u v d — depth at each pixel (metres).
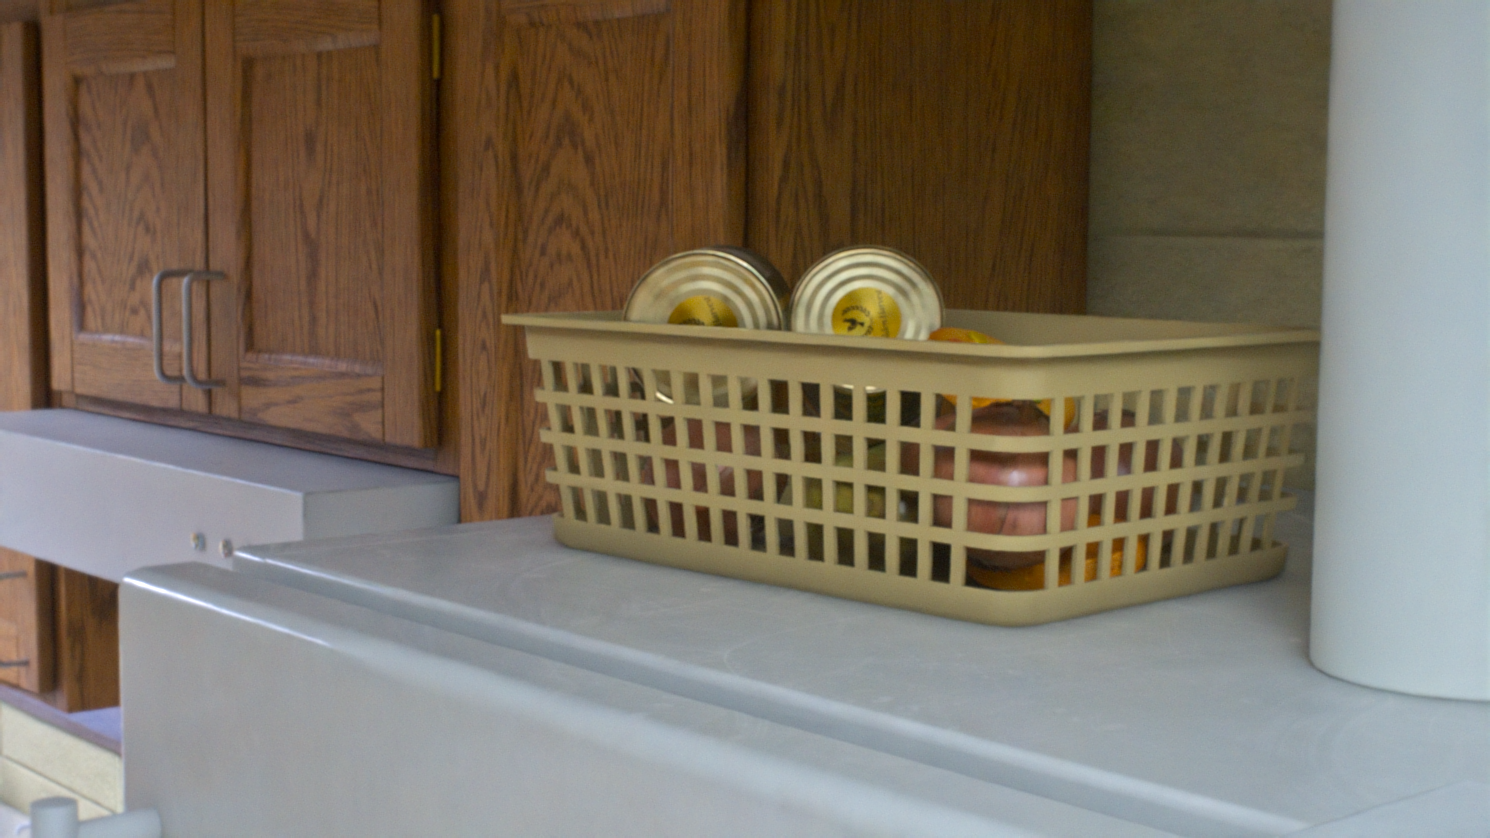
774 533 0.974
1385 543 0.768
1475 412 0.747
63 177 2.123
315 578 1.024
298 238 1.783
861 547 0.934
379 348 1.694
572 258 1.488
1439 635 0.758
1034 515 0.884
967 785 0.654
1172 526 0.943
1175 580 0.952
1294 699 0.758
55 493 1.900
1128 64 1.504
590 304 1.475
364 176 1.696
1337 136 0.786
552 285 1.508
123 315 2.055
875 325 1.073
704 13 1.349
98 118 2.071
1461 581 0.753
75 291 2.124
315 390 1.760
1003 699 0.755
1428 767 0.665
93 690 2.266
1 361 2.297
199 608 0.981
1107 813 0.653
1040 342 1.141
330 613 0.930
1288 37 1.401
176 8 1.911
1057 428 0.872
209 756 0.980
